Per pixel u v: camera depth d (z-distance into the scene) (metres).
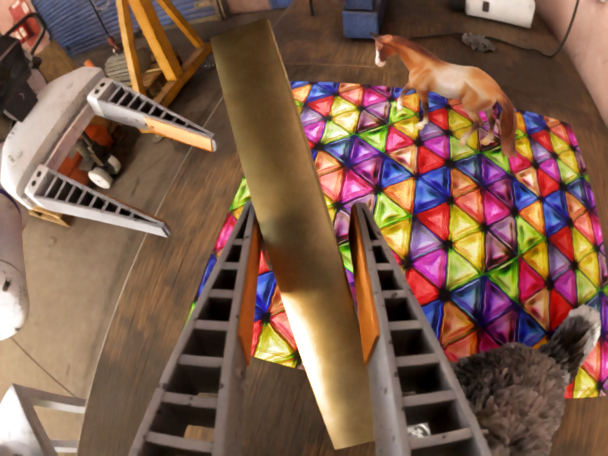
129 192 1.696
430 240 0.378
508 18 0.617
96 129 1.719
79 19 2.797
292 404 0.310
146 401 0.325
